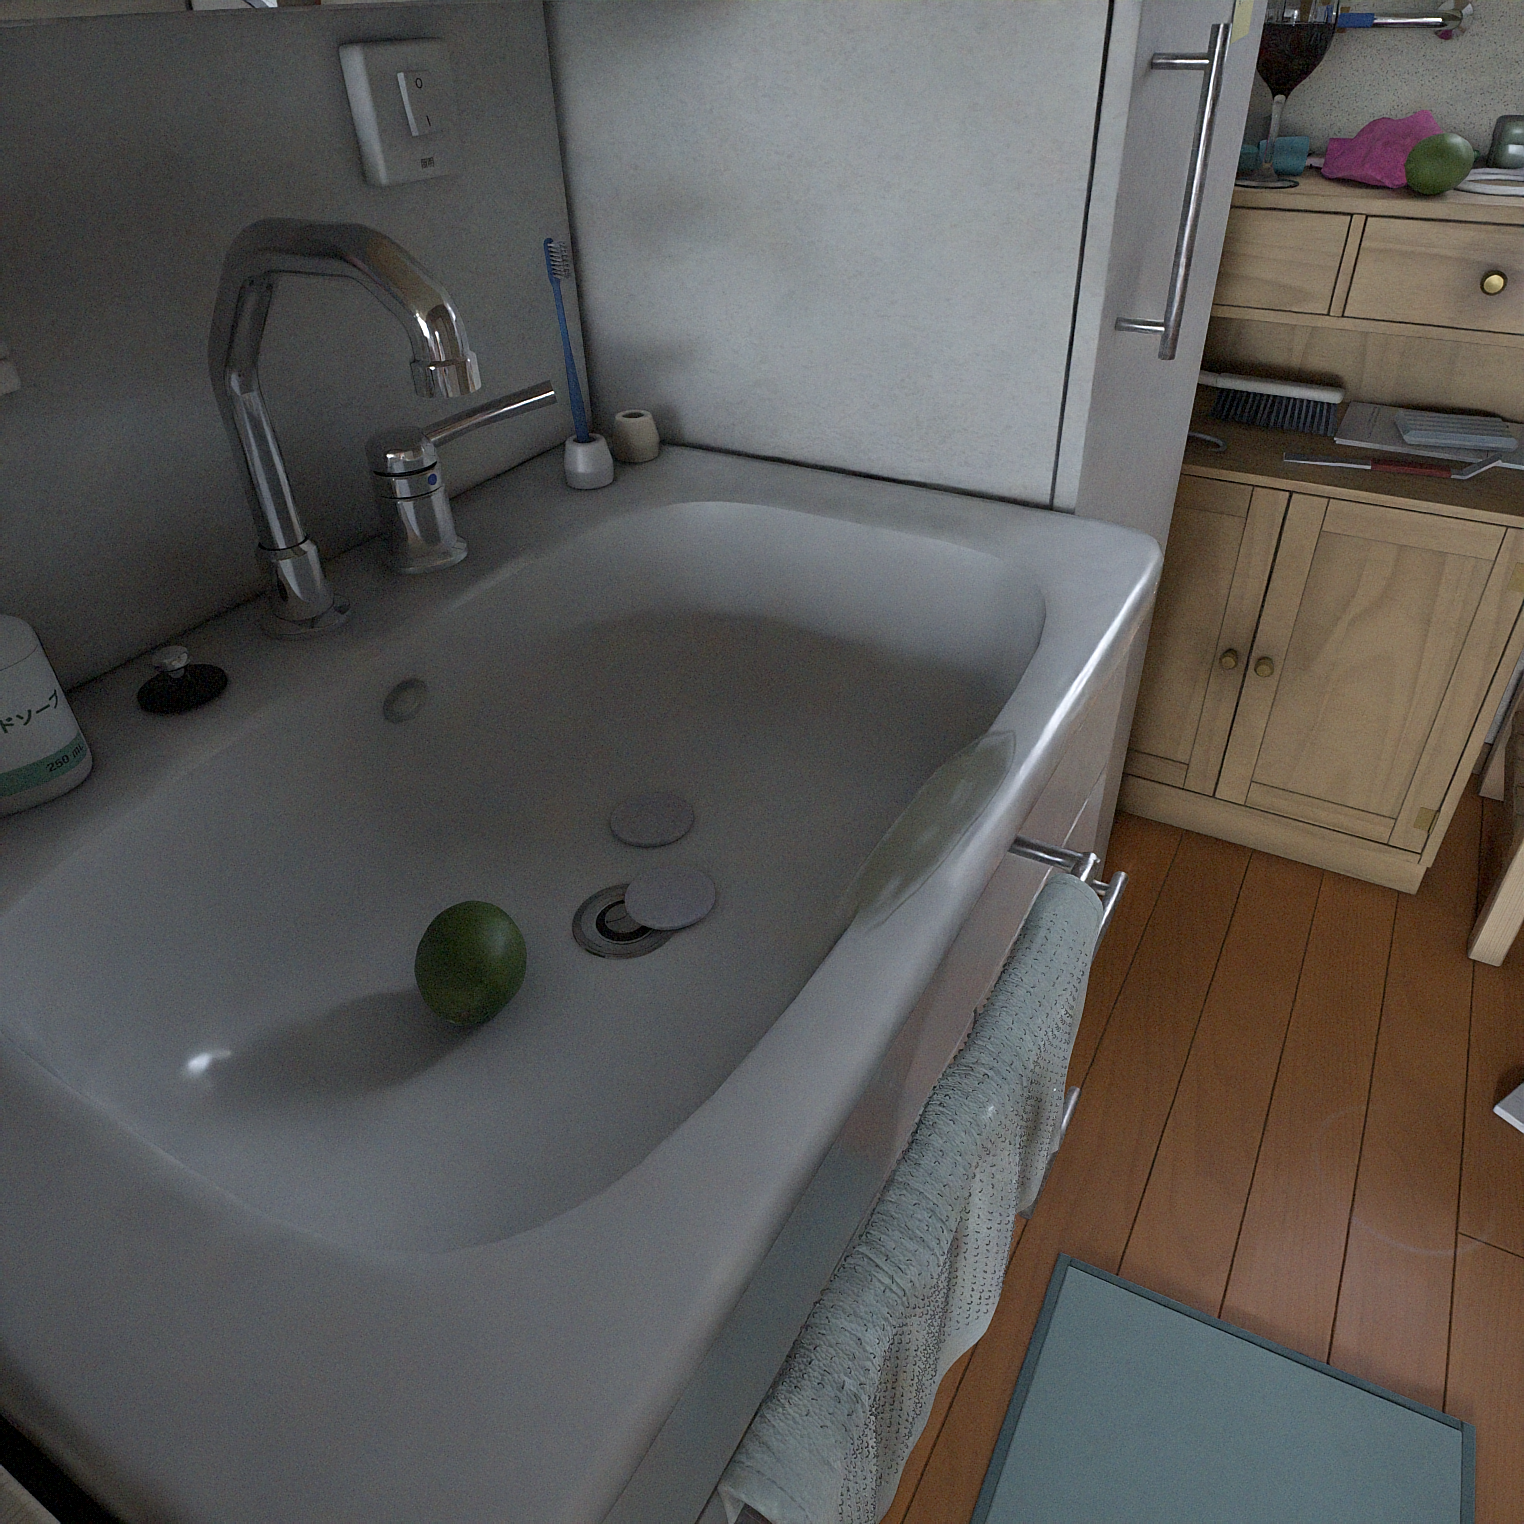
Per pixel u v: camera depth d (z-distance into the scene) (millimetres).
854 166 755
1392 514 1342
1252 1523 941
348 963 649
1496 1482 964
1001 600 745
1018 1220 1194
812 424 877
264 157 640
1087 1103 1317
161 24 569
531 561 758
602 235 884
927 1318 408
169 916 563
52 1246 342
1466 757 1447
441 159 728
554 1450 290
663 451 923
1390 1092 1313
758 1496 317
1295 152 1303
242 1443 293
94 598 623
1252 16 900
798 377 862
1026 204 712
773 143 775
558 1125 560
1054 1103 543
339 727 643
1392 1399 1021
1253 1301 1110
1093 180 686
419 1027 617
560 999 632
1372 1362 1056
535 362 889
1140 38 637
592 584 812
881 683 827
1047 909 516
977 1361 1072
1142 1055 1373
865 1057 402
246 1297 327
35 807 535
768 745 829
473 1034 612
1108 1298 1112
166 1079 551
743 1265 342
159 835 553
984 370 784
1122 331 787
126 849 536
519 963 604
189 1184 360
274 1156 538
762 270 830
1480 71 1371
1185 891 1617
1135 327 756
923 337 794
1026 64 669
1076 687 596
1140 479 997
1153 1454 990
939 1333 459
